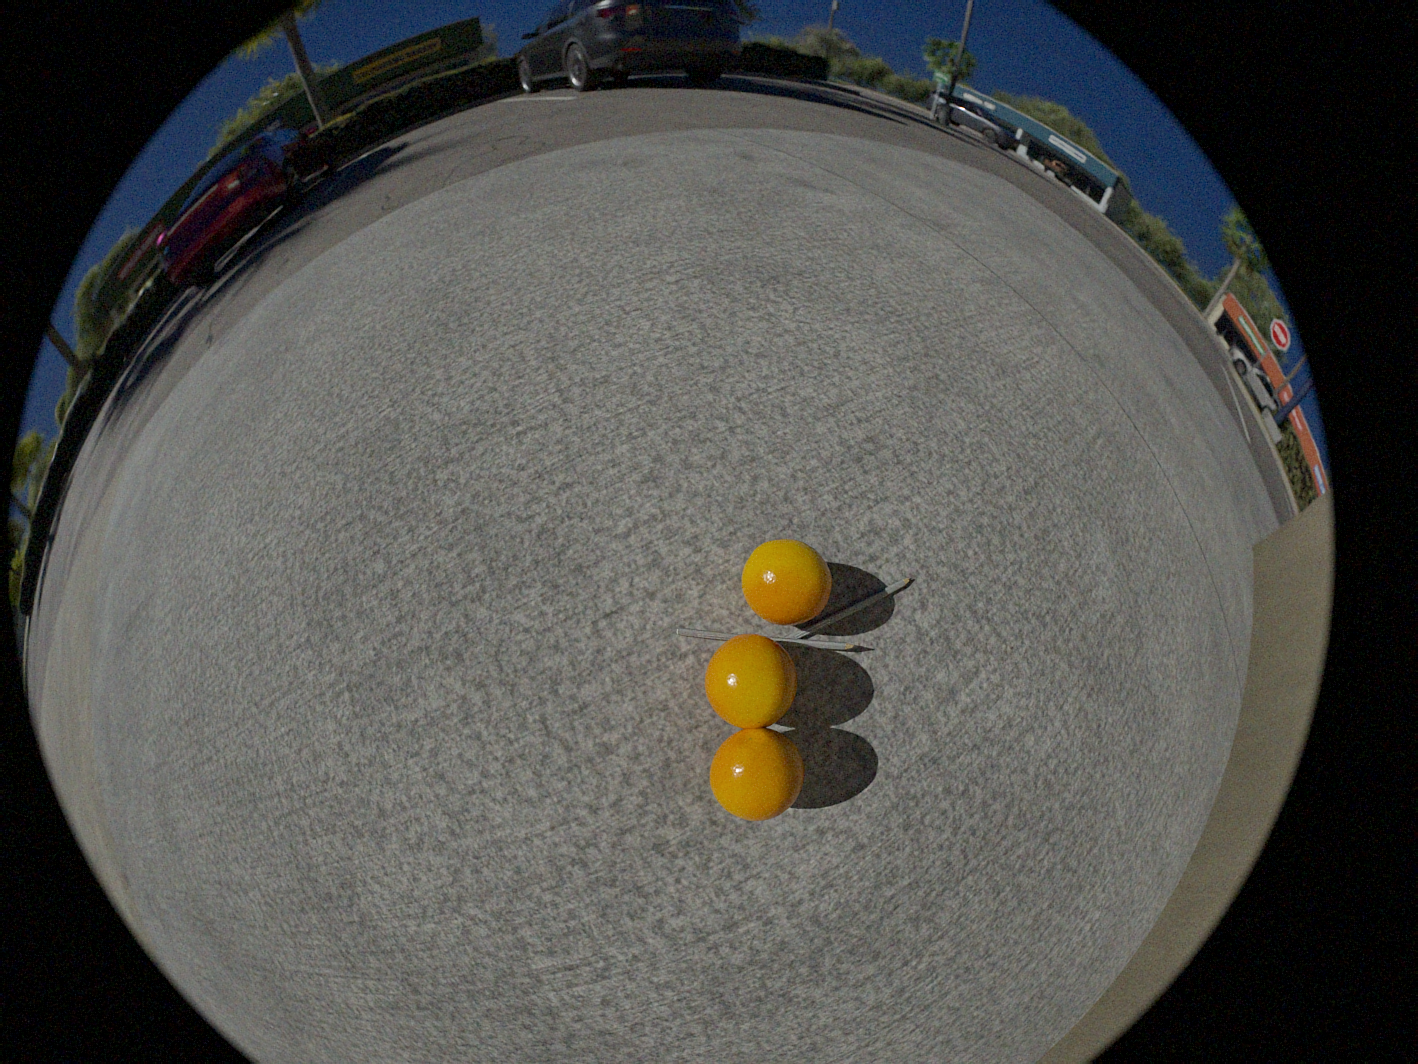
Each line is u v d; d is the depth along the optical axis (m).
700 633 0.371
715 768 0.284
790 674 0.298
